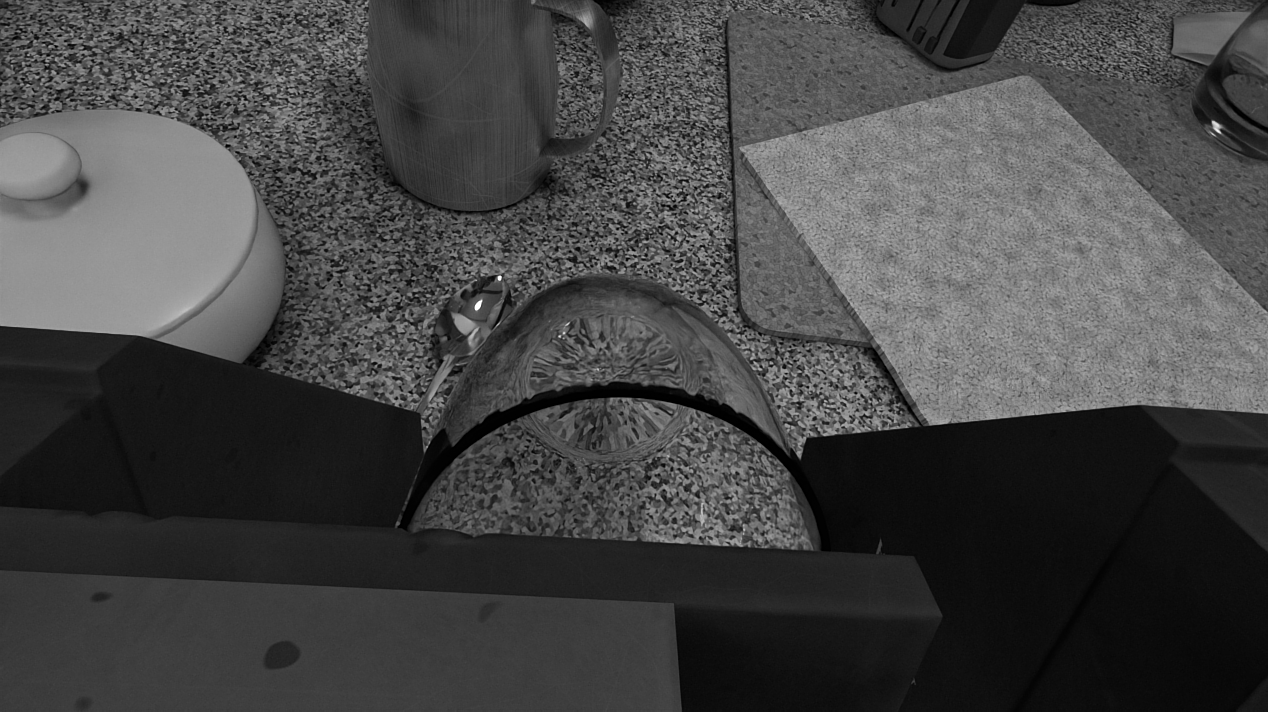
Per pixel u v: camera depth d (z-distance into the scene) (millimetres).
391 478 123
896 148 356
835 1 428
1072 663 64
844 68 388
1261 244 375
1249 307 342
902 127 365
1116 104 417
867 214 329
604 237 306
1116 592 59
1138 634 56
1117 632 59
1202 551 51
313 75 324
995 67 414
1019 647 71
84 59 305
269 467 76
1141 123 411
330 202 290
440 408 254
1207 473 53
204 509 63
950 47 389
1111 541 59
